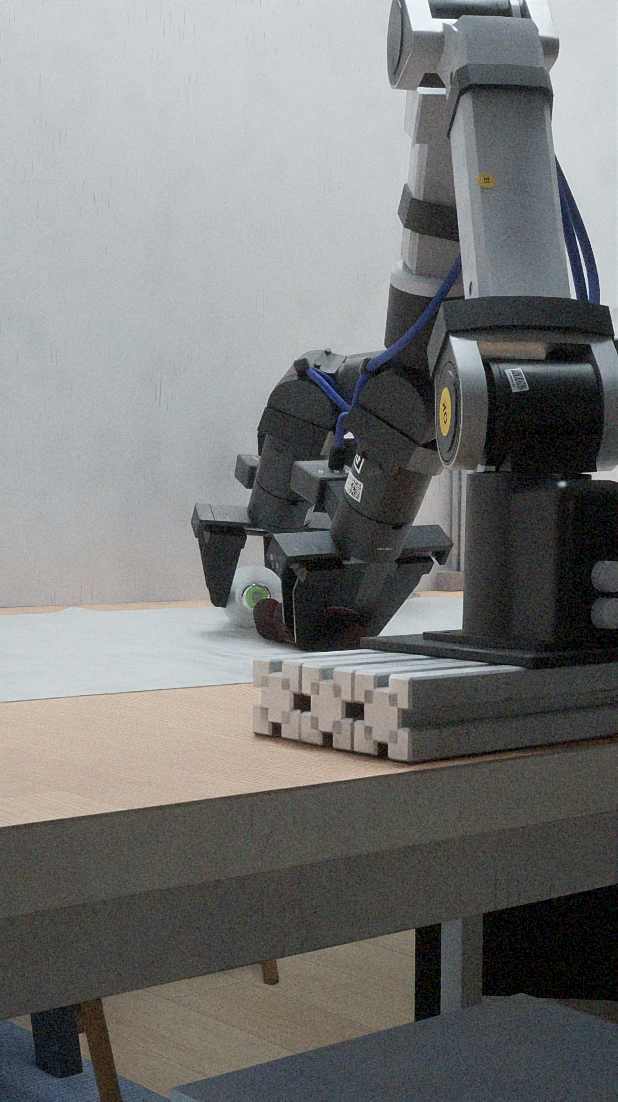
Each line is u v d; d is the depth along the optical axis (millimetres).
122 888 623
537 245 881
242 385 2005
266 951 682
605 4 2051
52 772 708
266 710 817
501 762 756
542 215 888
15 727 847
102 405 1868
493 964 2320
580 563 817
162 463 1932
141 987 643
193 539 1955
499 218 884
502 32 927
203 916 661
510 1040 1500
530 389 838
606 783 805
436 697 744
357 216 2116
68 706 935
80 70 1840
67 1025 2675
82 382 1851
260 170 2013
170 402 1935
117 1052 2805
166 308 1929
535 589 824
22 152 1800
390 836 712
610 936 2301
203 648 1303
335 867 706
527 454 839
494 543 841
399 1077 1401
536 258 878
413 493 1157
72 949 622
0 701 949
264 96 2013
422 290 1075
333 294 2096
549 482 824
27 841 596
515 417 835
